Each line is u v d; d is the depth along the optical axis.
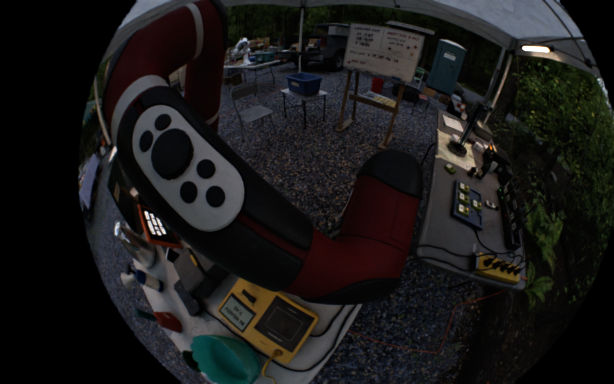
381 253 0.138
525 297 0.706
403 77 1.717
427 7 1.198
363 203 0.180
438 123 1.421
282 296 0.343
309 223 0.120
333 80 4.542
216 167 0.082
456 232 0.619
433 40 19.100
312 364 0.239
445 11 1.124
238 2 0.948
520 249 0.523
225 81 4.007
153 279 0.202
